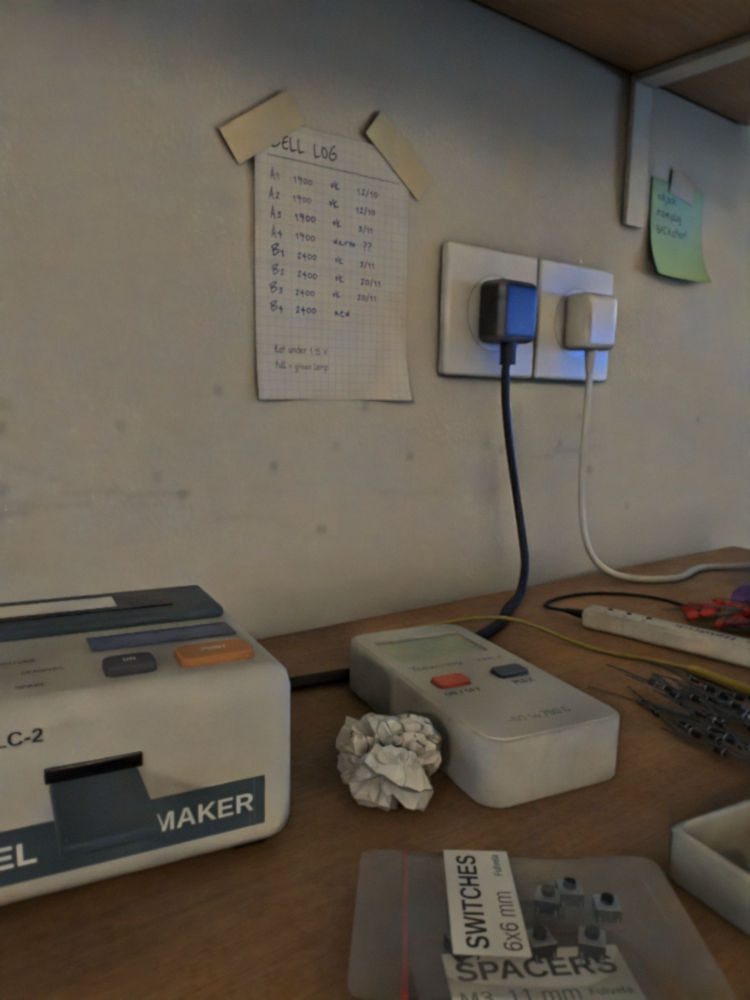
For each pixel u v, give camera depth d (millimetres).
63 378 354
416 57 448
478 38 474
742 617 456
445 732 267
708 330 675
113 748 193
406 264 463
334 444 450
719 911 196
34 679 198
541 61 509
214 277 391
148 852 202
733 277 688
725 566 605
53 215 341
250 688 209
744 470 747
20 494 349
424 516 501
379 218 446
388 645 338
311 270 424
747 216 689
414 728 248
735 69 548
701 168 636
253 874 211
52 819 189
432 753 247
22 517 351
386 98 439
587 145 547
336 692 341
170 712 199
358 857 220
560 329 543
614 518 628
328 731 302
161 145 366
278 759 217
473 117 480
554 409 564
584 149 546
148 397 379
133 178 360
